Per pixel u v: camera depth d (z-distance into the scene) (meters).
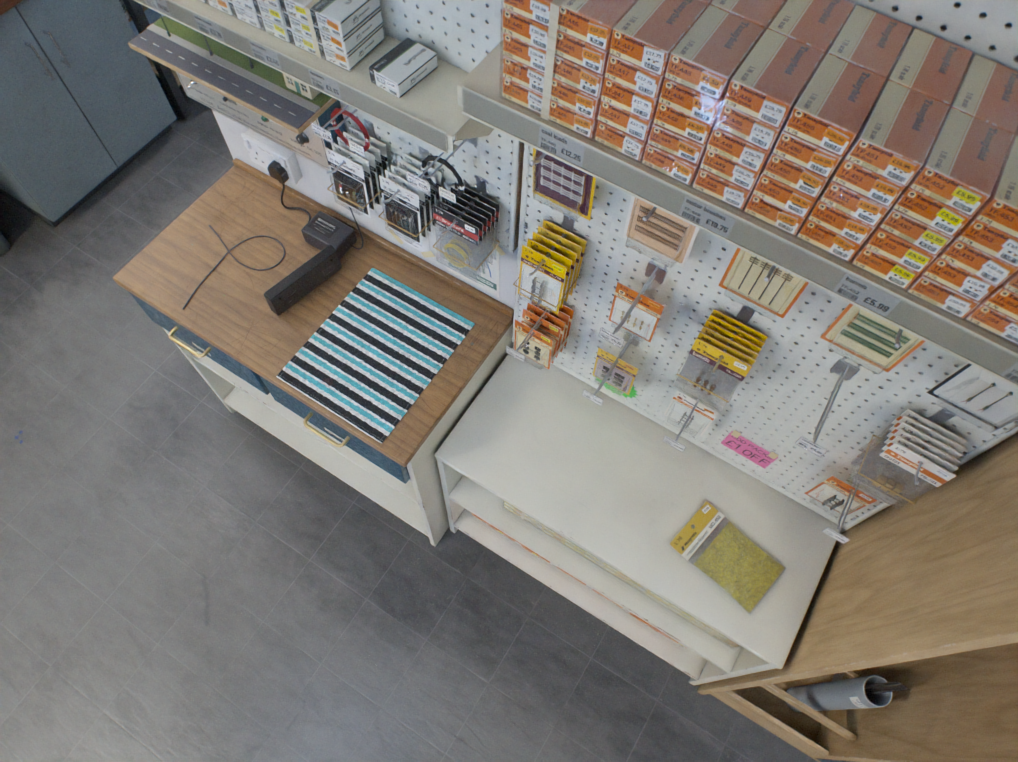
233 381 2.005
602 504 1.563
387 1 1.045
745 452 1.499
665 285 1.212
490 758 1.945
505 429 1.638
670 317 1.276
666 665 2.070
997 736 1.211
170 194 2.815
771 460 1.465
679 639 1.724
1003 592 0.858
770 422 1.360
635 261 1.206
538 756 1.951
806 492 1.392
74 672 2.005
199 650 2.046
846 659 1.191
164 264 1.673
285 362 1.564
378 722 1.977
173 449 2.326
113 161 2.739
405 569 2.174
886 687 1.503
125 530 2.198
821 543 1.538
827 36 0.658
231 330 1.596
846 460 1.317
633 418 1.661
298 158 1.634
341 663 2.045
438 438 1.606
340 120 1.346
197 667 2.025
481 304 1.649
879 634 1.124
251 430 2.365
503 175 1.221
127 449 2.320
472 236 1.265
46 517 2.208
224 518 2.227
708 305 1.189
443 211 1.256
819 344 1.111
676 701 2.026
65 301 2.573
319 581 2.149
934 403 1.072
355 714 1.984
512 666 2.056
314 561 2.176
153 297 1.630
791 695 1.906
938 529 1.129
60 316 2.543
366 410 1.513
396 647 2.070
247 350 1.574
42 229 2.719
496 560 2.195
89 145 2.598
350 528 2.226
